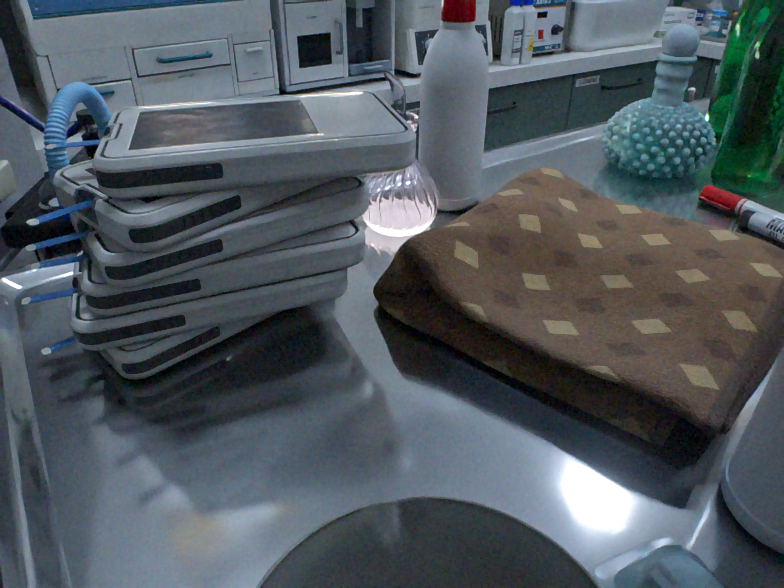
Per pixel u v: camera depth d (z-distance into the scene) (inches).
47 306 18.53
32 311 18.29
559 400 14.81
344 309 18.31
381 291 18.05
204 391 15.16
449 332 16.48
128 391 15.16
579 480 12.68
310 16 49.99
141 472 12.91
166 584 10.69
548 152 30.48
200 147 12.89
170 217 12.66
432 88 21.78
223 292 15.10
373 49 58.44
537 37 65.90
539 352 14.26
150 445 13.59
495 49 66.34
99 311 14.09
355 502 12.25
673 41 24.95
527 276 17.99
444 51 21.12
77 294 15.33
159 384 15.39
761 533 11.03
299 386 15.31
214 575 10.85
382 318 17.89
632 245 19.91
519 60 63.91
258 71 49.55
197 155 12.63
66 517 11.90
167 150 12.73
